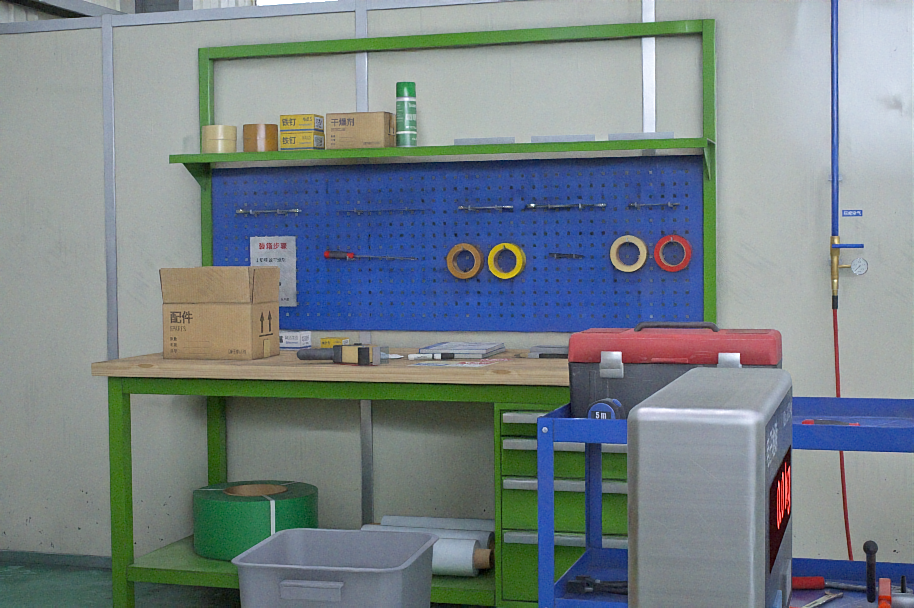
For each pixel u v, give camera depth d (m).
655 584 0.717
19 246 5.148
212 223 4.873
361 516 4.793
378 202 4.692
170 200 4.959
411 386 3.956
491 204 4.576
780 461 0.813
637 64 4.455
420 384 3.948
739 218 4.380
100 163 5.035
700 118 4.403
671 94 4.427
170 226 4.963
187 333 4.304
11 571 5.046
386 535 2.995
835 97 4.216
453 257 4.569
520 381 3.826
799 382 4.346
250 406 4.899
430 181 4.634
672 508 0.713
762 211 4.359
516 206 4.551
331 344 4.631
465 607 4.492
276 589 2.702
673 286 4.412
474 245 4.577
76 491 5.119
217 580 4.165
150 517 5.033
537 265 4.539
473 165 4.588
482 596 3.924
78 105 5.052
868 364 4.283
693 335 2.655
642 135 4.213
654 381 2.671
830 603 2.633
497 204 4.570
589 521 2.970
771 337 2.614
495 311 4.586
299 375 4.017
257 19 4.833
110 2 6.892
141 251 5.000
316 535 3.027
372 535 3.001
